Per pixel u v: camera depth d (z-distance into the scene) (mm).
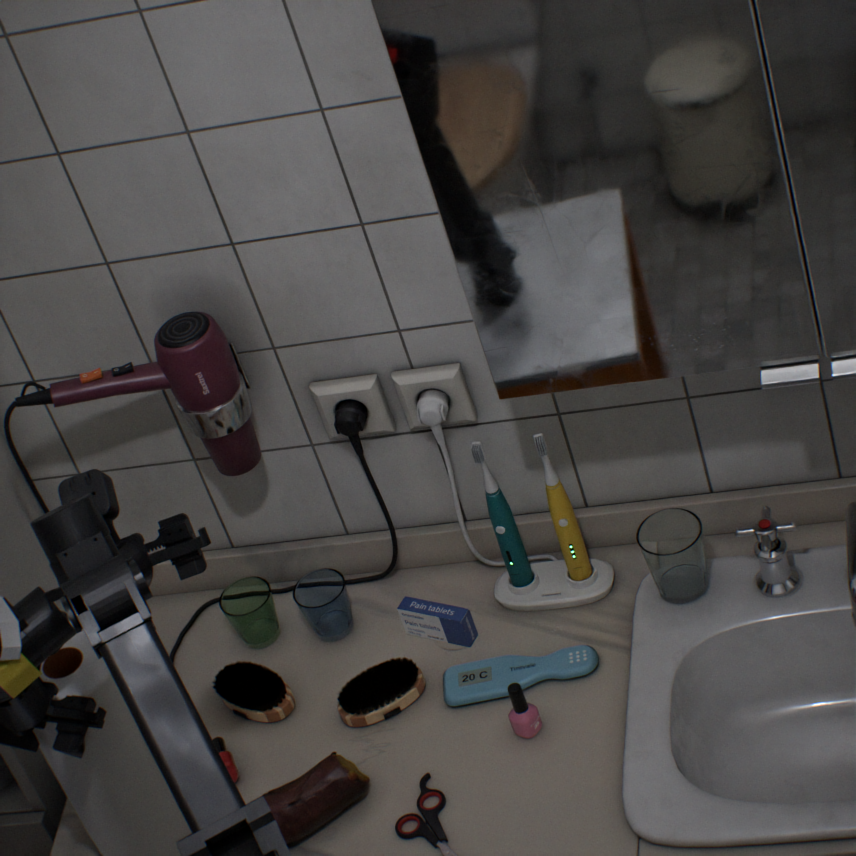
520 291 2331
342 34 2333
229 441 2605
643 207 2243
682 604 2626
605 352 2372
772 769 2582
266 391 2674
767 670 2619
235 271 2558
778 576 2584
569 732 2547
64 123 2449
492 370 2407
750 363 2359
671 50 2120
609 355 2374
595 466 2691
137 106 2423
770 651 2604
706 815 2388
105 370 2683
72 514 2063
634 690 2547
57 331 2650
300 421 2699
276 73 2374
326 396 2644
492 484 2614
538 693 2605
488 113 2191
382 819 2526
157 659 1993
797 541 2675
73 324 2640
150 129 2441
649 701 2528
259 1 2318
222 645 2807
